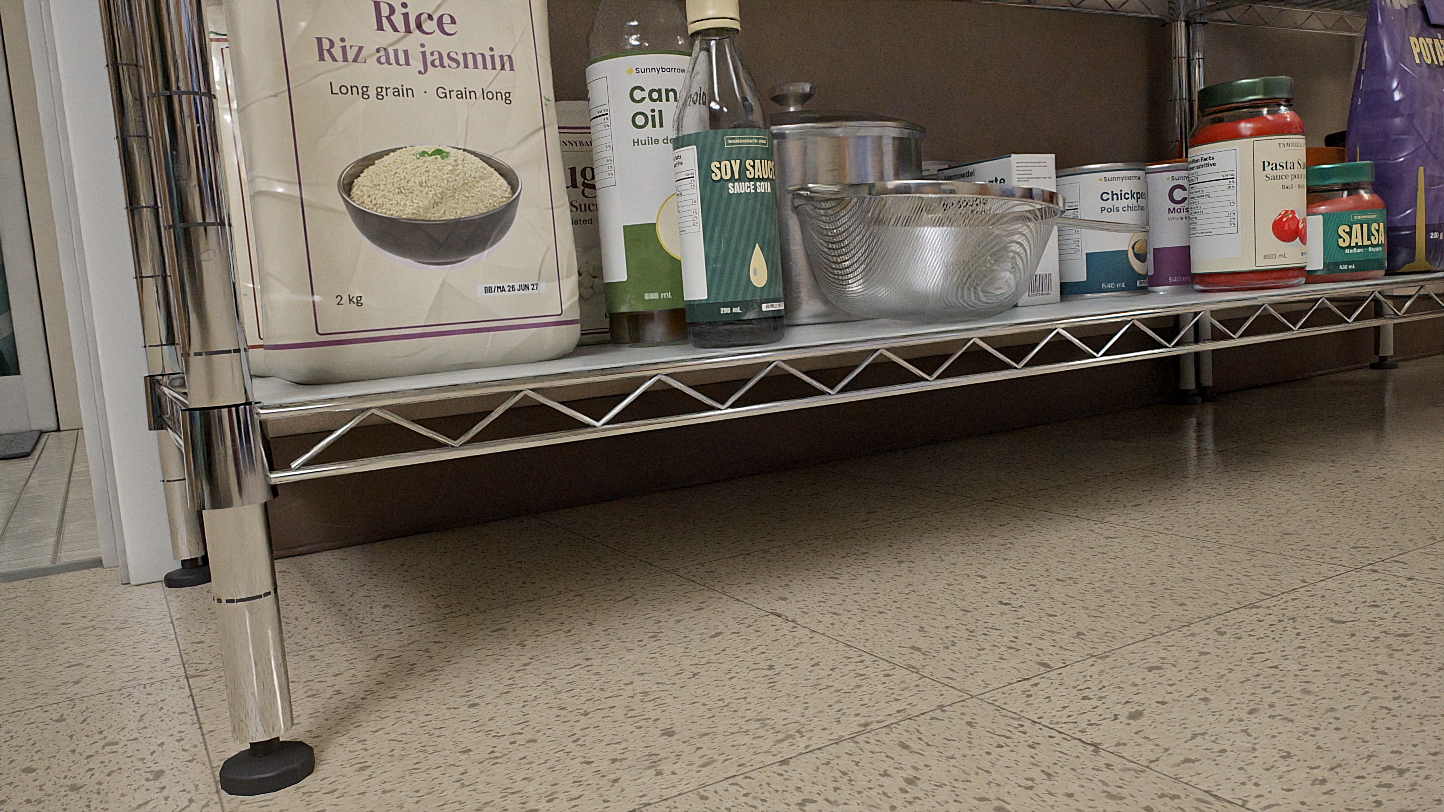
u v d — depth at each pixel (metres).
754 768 0.434
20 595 0.827
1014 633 0.572
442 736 0.491
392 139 0.544
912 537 0.798
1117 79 1.351
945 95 1.215
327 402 0.457
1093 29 1.325
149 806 0.441
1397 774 0.390
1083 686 0.493
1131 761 0.416
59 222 0.867
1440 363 1.634
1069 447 1.136
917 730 0.459
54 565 0.913
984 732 0.452
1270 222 0.843
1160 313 0.717
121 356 0.814
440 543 0.899
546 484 1.001
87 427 0.886
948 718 0.469
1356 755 0.407
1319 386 1.474
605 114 0.656
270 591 0.450
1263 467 0.956
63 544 1.019
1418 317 0.873
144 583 0.832
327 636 0.659
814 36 1.123
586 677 0.554
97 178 0.799
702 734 0.472
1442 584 0.599
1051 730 0.449
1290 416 1.232
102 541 0.896
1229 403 1.375
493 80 0.572
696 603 0.670
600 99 0.657
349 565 0.844
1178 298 0.812
